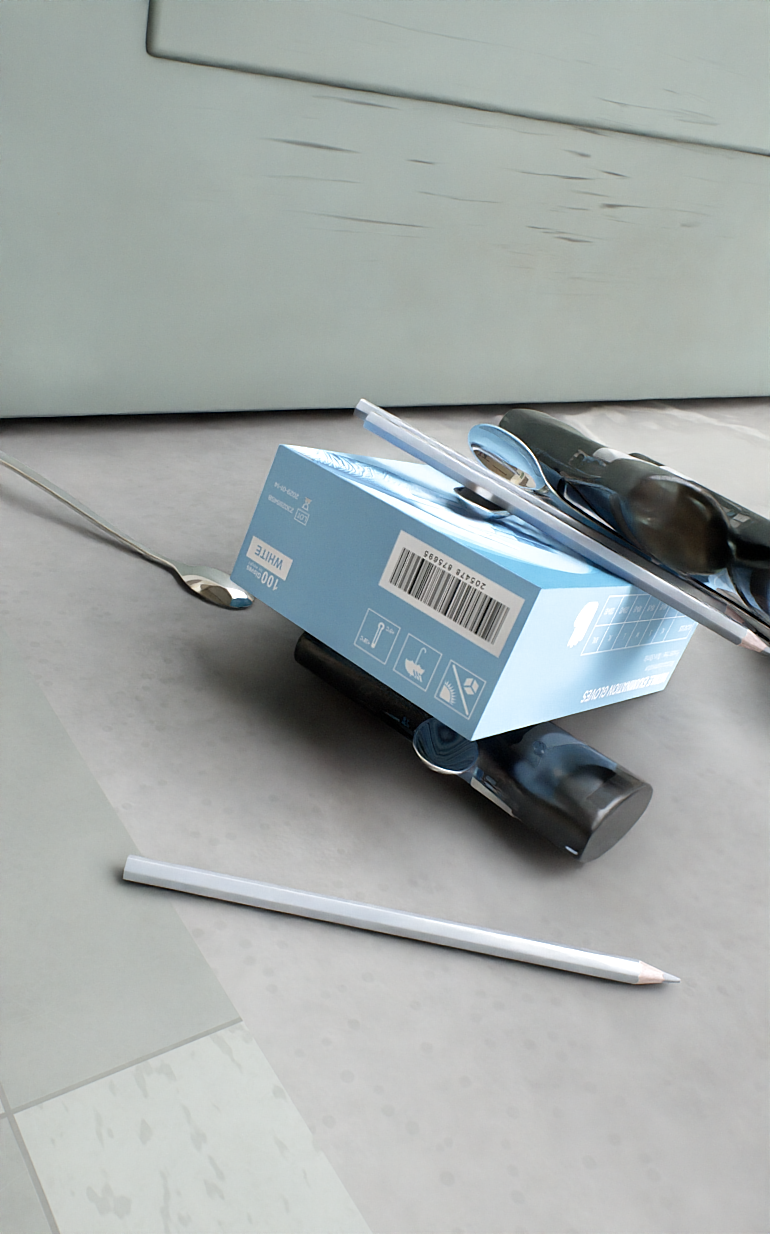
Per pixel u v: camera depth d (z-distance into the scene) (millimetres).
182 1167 254
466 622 344
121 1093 267
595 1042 309
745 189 774
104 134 524
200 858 342
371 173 611
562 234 708
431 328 693
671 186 735
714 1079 306
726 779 436
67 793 356
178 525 535
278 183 585
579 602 357
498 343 729
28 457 569
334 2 544
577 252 723
